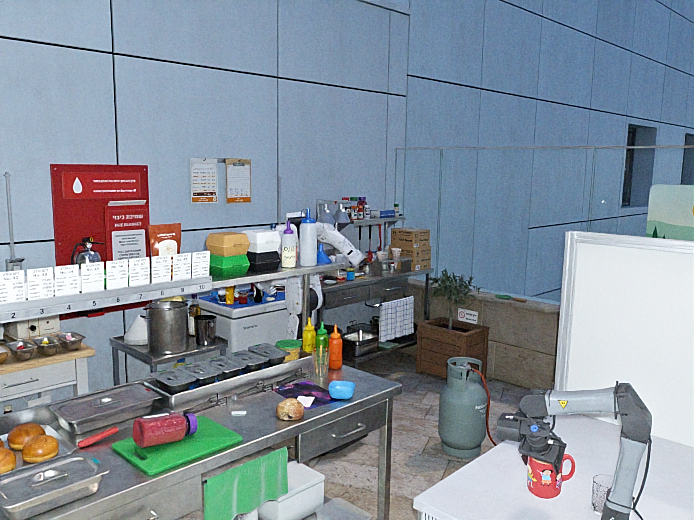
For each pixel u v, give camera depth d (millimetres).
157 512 1750
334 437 2258
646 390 2334
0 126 3426
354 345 4945
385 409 2458
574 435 2323
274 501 2593
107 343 4033
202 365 2396
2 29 3375
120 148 3937
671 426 2286
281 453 2113
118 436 1985
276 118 4812
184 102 4223
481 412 3745
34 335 3337
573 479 1994
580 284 2467
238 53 4489
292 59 4856
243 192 4644
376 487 3425
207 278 2156
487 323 5198
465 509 1808
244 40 4512
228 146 4524
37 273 1742
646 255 2284
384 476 2544
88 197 3807
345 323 5679
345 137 5385
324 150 5223
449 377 3794
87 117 3763
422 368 5267
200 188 4372
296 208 5075
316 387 2451
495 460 2114
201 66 4305
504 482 1967
